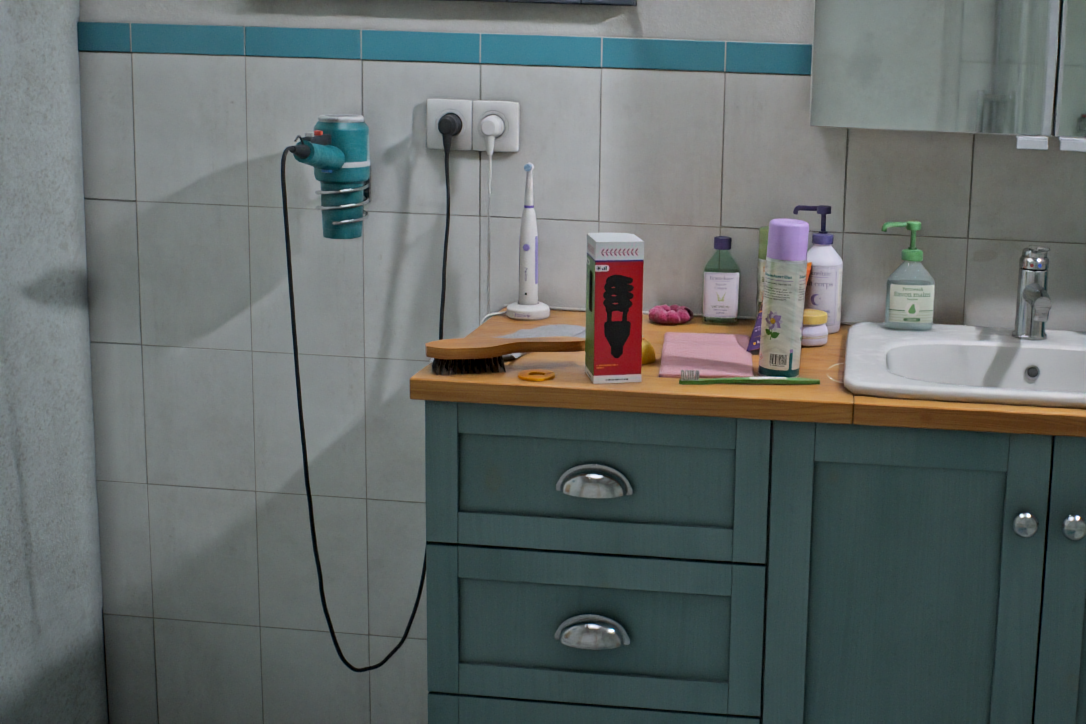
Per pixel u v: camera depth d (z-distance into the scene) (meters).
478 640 1.886
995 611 1.819
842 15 2.015
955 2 1.999
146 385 2.355
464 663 1.887
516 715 1.890
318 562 2.094
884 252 2.215
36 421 2.203
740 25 2.187
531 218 2.177
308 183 2.276
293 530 2.373
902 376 1.838
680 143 2.215
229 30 2.246
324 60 2.242
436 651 1.885
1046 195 2.180
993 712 1.832
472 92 2.230
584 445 1.831
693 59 2.191
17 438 2.153
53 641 2.274
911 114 2.029
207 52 2.254
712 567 1.834
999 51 2.005
